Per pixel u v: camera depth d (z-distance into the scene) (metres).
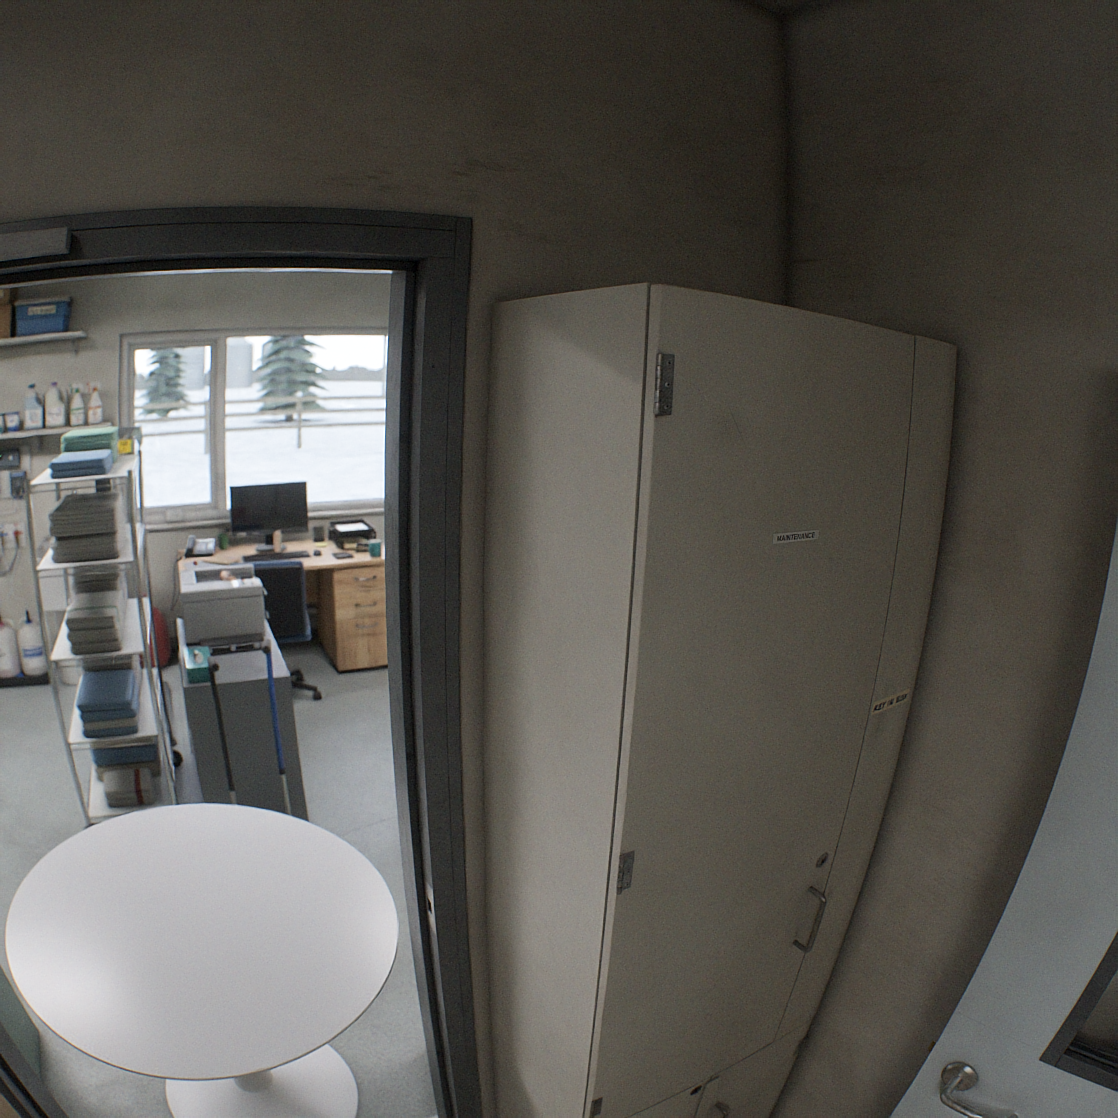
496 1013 1.294
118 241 0.723
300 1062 1.653
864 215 1.111
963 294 0.972
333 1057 1.715
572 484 0.868
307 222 0.848
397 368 1.026
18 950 1.043
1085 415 0.822
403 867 1.326
